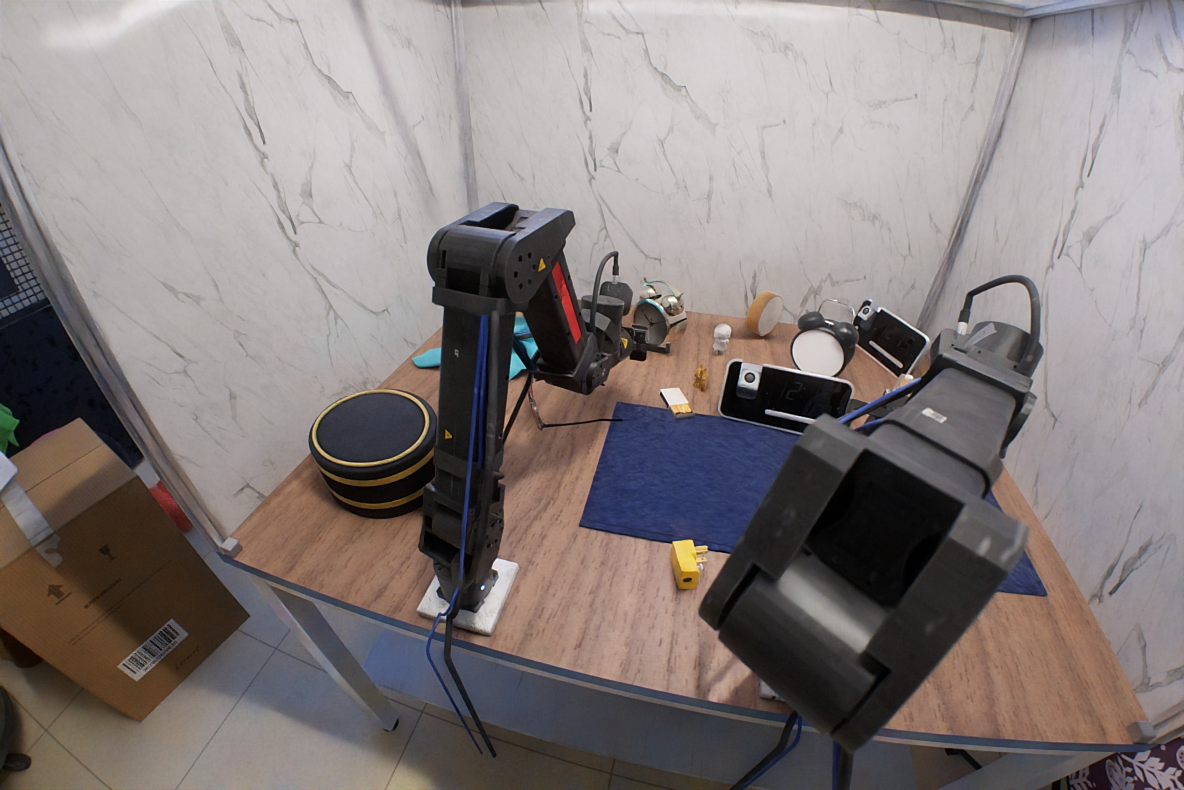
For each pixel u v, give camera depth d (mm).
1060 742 342
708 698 419
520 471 688
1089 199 529
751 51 813
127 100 364
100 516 791
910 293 987
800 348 883
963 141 790
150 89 383
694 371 922
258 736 931
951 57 718
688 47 838
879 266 975
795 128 871
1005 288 723
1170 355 396
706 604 198
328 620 1203
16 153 283
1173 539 363
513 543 579
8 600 640
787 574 183
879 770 712
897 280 980
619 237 1098
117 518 824
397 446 596
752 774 432
